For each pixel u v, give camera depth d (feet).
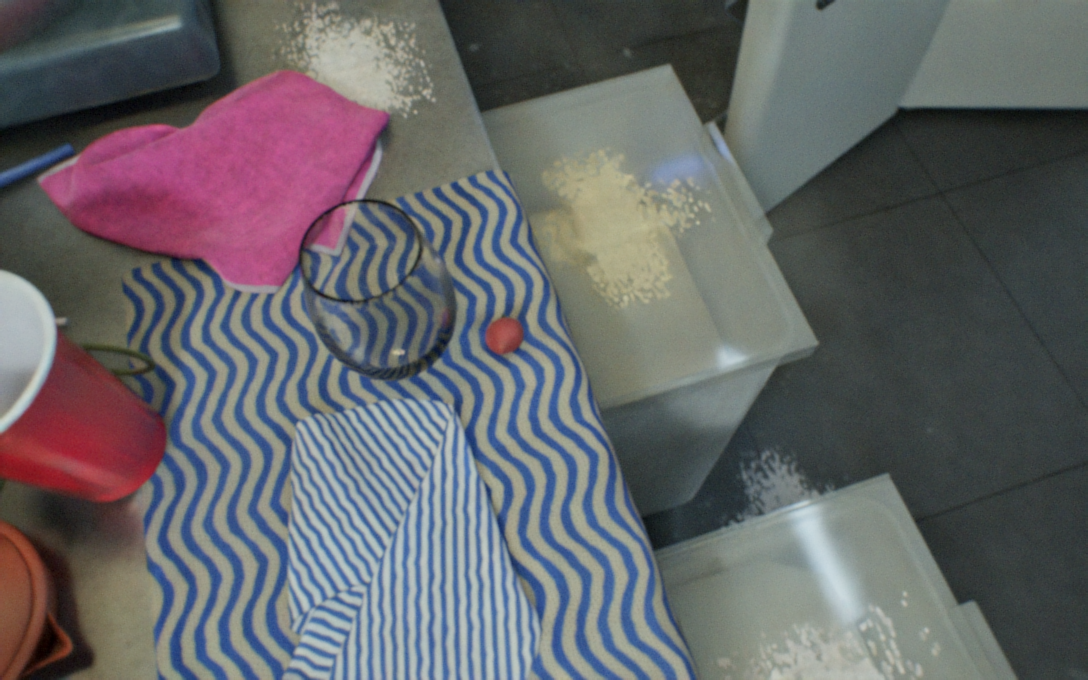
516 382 1.532
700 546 4.221
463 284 1.635
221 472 1.464
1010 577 4.123
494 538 1.357
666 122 2.781
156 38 1.697
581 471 1.441
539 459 1.460
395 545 1.351
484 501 1.393
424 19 1.987
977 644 3.981
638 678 1.288
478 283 1.634
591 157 2.503
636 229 2.378
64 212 1.722
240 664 1.315
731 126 4.166
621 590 1.347
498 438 1.483
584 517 1.405
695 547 4.219
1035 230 5.077
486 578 1.327
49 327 1.104
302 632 1.327
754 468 4.407
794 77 3.942
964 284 4.909
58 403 1.145
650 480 3.200
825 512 2.036
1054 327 4.765
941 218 5.131
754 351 2.605
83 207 1.675
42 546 1.412
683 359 2.810
